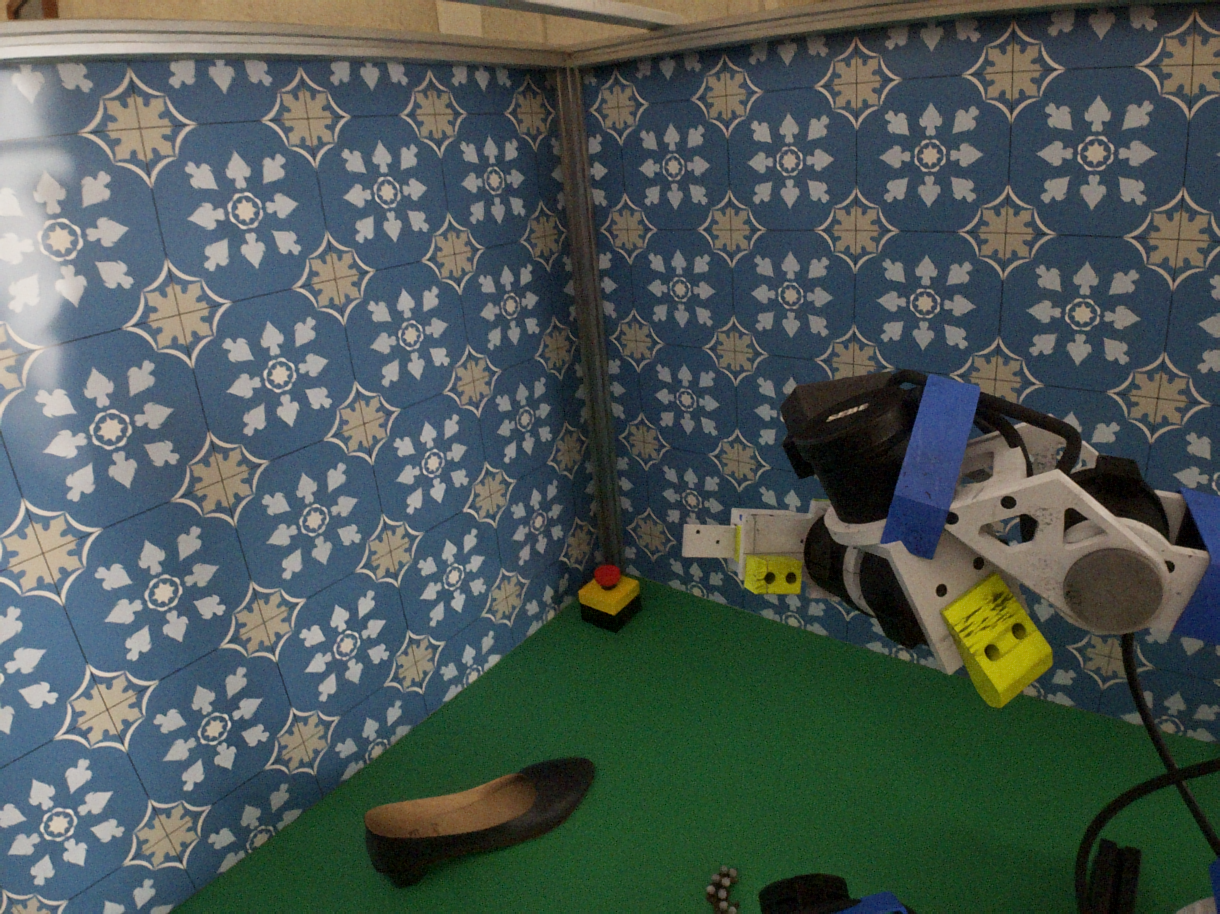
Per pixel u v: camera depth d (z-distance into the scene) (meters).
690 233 0.972
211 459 0.666
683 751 0.854
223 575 0.686
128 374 0.595
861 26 0.753
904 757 0.816
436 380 0.885
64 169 0.532
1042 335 0.765
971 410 0.339
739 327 0.972
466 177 0.885
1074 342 0.748
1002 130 0.728
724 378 1.009
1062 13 0.664
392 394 0.833
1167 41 0.621
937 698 0.902
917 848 0.699
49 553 0.553
